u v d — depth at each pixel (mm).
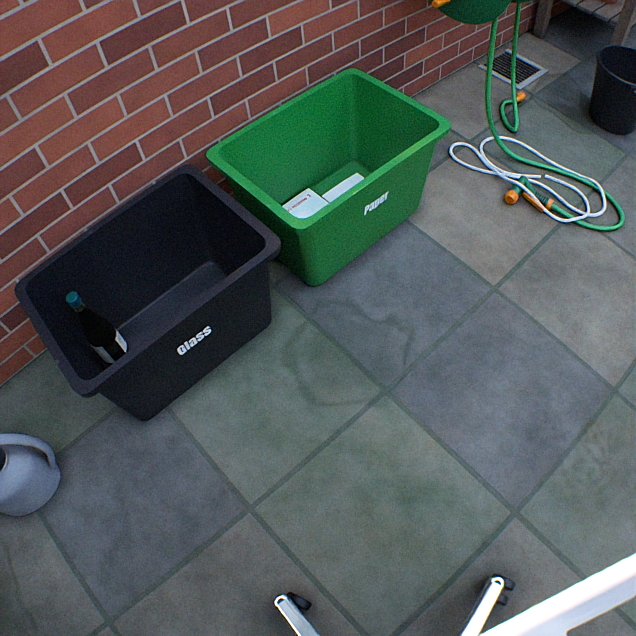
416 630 1086
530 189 1652
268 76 1438
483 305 1487
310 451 1320
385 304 1512
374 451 1307
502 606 1091
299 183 1698
